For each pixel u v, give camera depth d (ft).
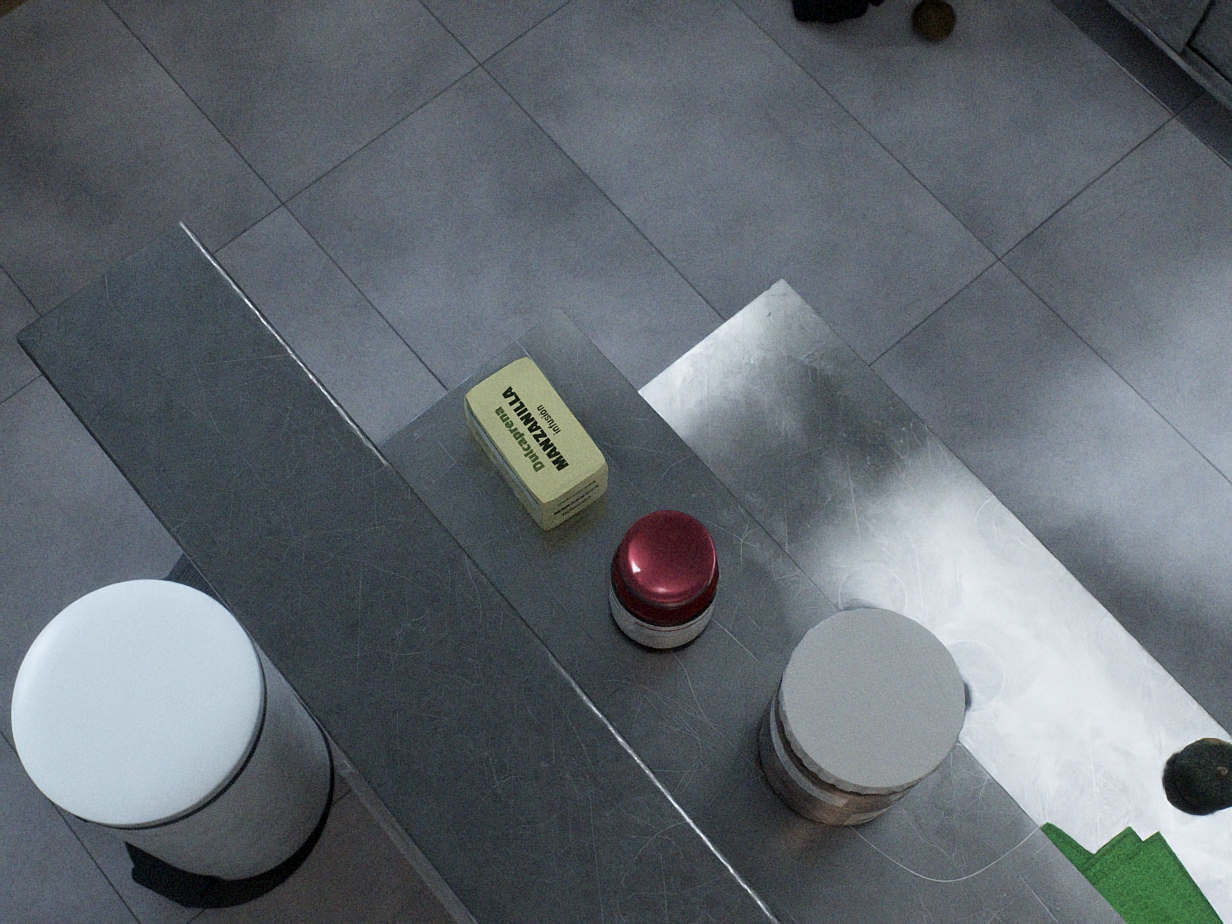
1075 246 9.561
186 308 3.556
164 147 9.738
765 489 5.995
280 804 7.475
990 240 9.570
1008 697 5.738
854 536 5.936
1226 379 9.279
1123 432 9.163
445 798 3.199
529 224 9.582
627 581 3.904
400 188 9.657
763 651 4.239
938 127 9.829
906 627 3.671
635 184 9.679
